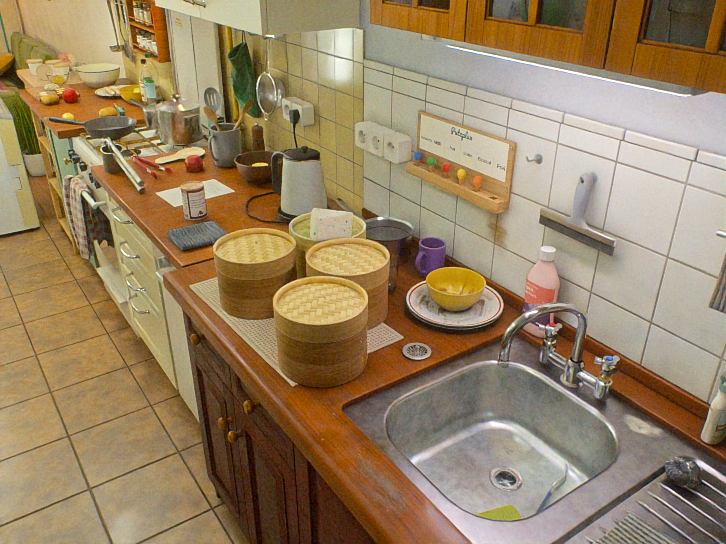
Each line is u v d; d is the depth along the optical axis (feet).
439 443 4.813
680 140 3.897
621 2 2.925
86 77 12.445
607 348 4.740
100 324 10.735
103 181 8.125
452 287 5.540
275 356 4.818
